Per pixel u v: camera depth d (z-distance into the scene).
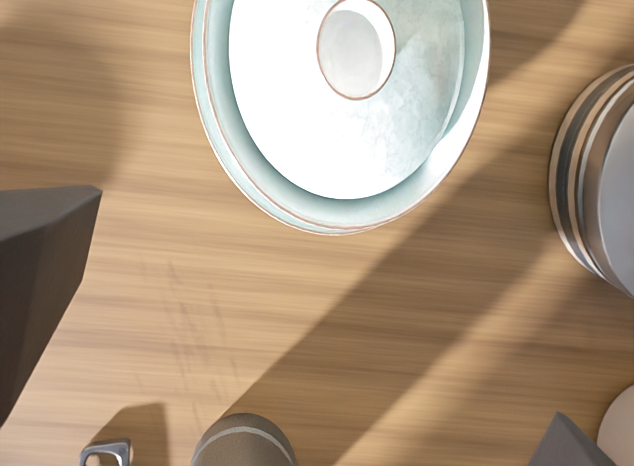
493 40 0.275
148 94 0.269
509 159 0.284
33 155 0.271
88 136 0.271
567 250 0.293
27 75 0.265
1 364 0.054
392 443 0.304
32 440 0.292
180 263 0.283
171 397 0.293
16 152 0.270
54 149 0.271
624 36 0.278
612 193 0.236
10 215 0.052
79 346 0.286
